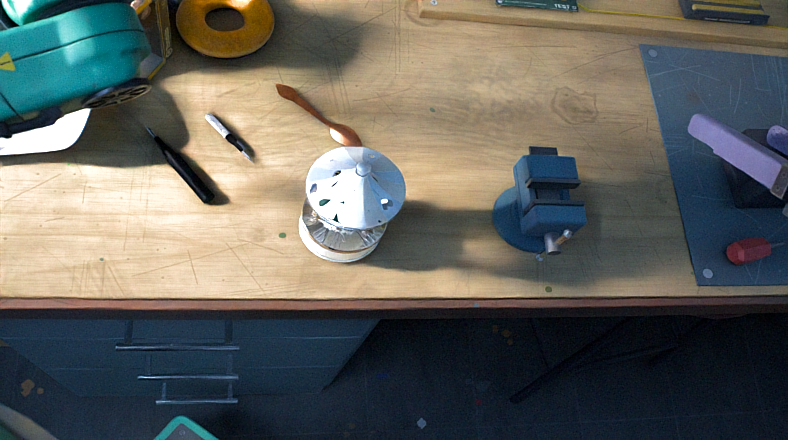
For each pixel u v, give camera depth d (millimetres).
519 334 1670
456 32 907
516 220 788
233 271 727
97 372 1120
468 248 786
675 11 972
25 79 393
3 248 692
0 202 710
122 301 693
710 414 1675
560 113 885
